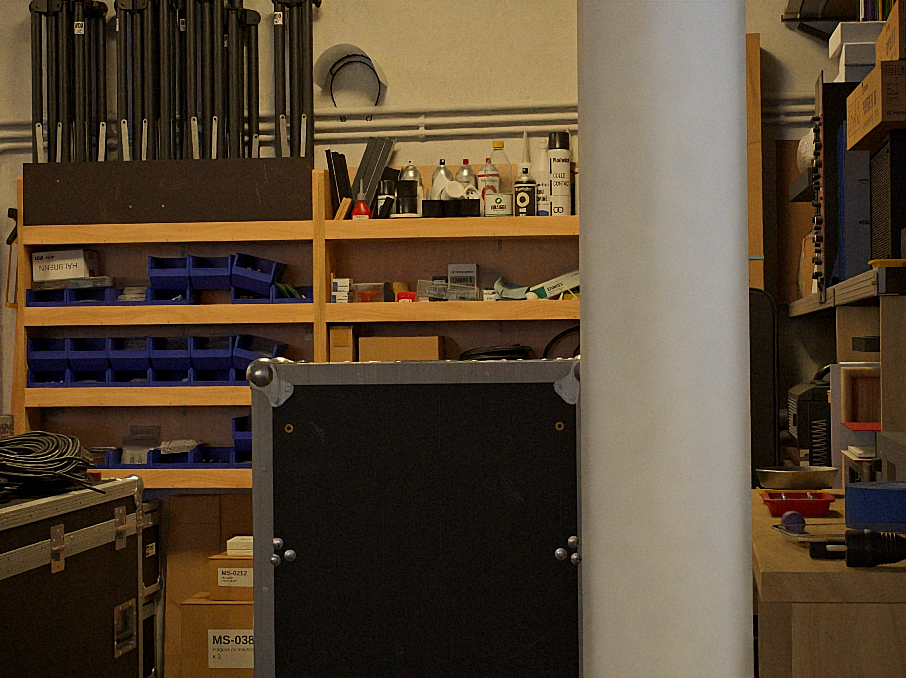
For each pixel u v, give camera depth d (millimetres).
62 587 3790
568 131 5870
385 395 2930
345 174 5865
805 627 1906
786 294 5781
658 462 179
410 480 2927
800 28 5781
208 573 5981
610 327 181
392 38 5973
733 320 182
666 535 178
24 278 5915
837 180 4107
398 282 5881
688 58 180
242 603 5613
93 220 5882
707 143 180
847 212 3823
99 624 4026
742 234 185
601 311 182
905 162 3351
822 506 2505
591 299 184
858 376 3503
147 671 5931
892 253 3353
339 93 5992
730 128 183
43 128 6103
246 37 6027
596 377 183
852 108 3638
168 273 5870
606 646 181
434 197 5849
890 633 1896
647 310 179
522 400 2919
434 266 5943
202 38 5922
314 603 2934
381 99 5976
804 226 5794
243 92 5932
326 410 2934
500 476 2920
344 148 5989
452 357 5935
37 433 4041
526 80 5923
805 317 5821
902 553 1927
